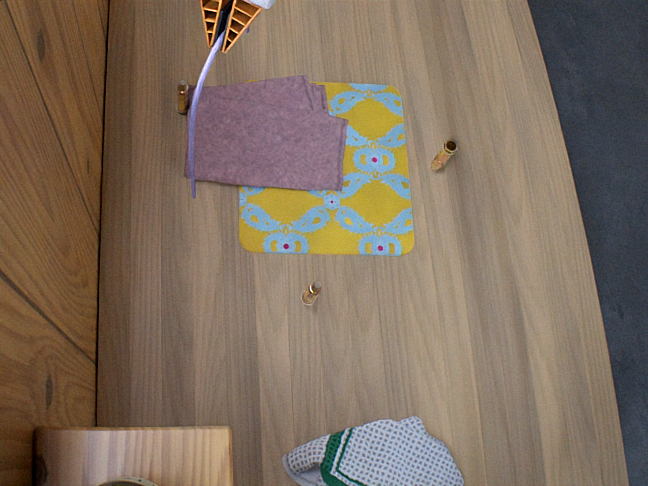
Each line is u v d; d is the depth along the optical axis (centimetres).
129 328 89.8
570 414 84.5
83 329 78.1
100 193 97.5
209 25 51.6
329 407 85.6
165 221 95.9
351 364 87.9
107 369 87.5
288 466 81.6
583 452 82.4
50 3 61.9
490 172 99.1
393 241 94.4
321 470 78.6
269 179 96.2
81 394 74.8
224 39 51.3
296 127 99.9
